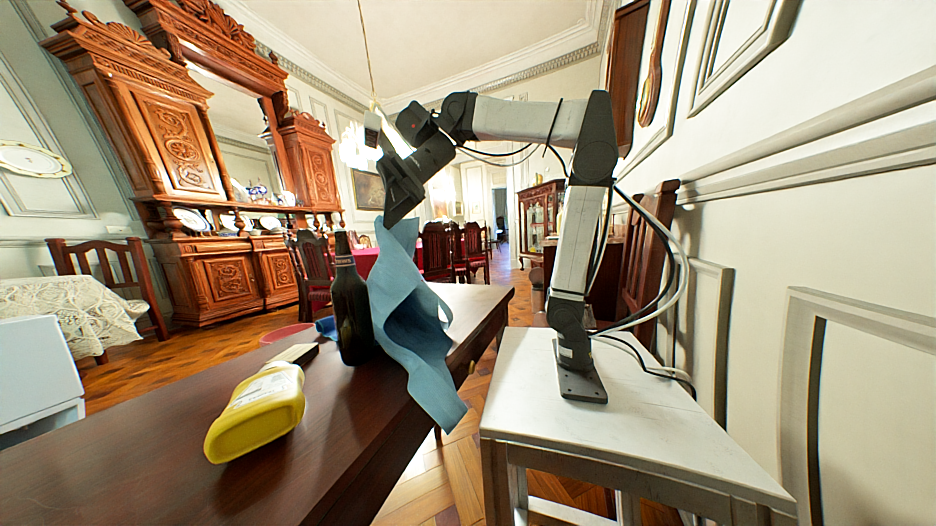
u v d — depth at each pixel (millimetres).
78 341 2012
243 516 227
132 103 2712
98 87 2623
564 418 365
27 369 1102
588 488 926
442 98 5404
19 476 318
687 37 882
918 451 335
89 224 2730
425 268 2333
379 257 403
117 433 351
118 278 2833
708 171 618
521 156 5037
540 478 962
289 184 4079
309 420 318
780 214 462
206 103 3055
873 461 371
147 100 2778
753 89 554
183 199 2844
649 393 409
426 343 487
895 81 353
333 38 4071
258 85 3698
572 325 432
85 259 2592
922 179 321
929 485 334
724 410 625
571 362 460
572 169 392
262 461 272
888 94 323
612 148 370
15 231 2512
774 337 475
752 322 520
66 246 2566
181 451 303
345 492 250
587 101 380
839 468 407
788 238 447
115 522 247
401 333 521
